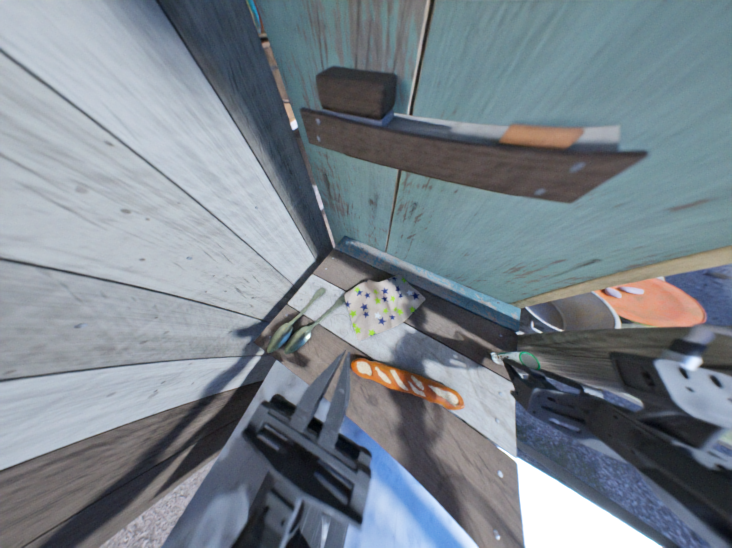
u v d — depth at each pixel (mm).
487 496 288
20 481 291
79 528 395
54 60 179
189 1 217
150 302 279
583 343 304
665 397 187
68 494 345
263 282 451
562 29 163
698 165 188
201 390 447
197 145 247
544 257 303
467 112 211
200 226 284
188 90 228
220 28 237
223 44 241
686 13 150
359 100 200
